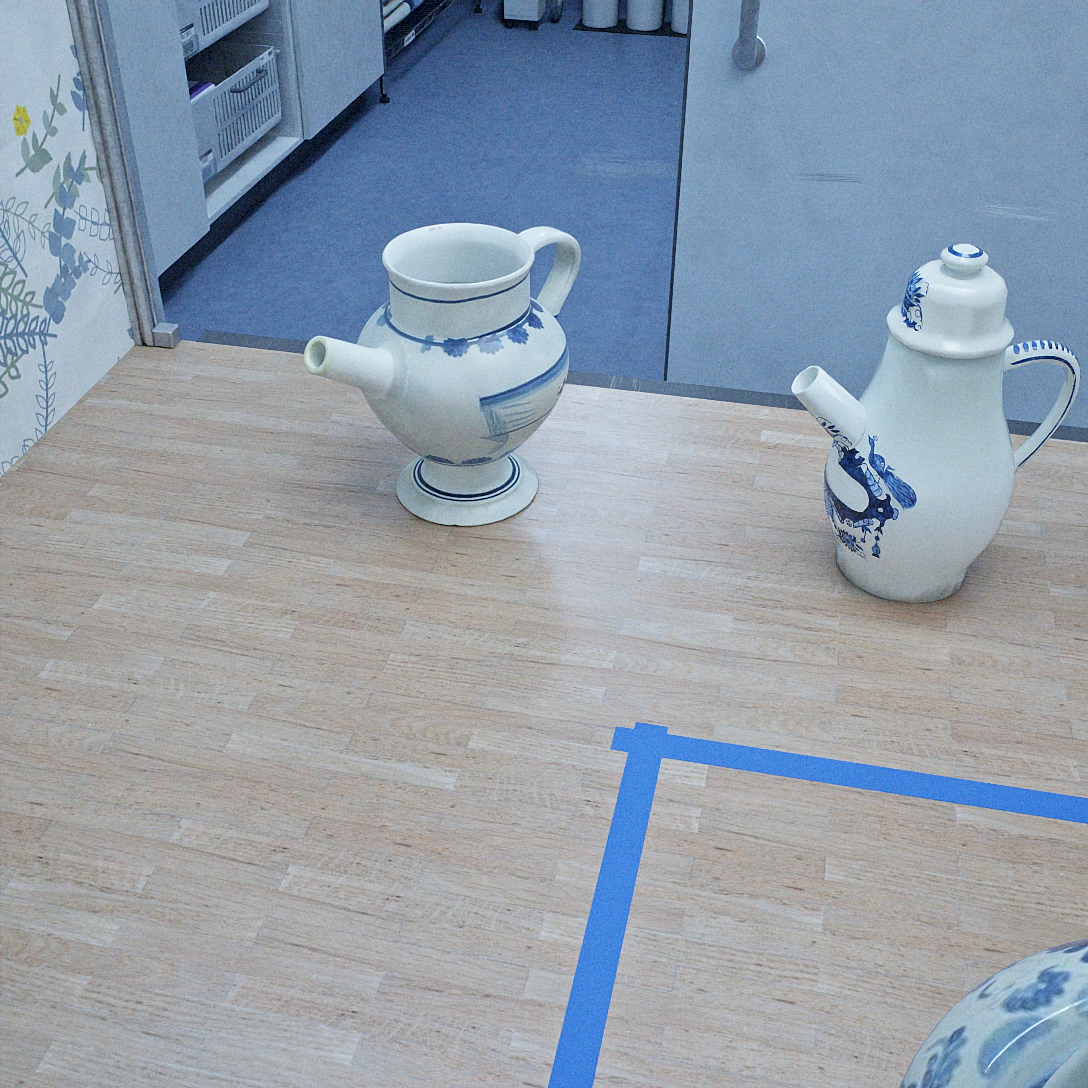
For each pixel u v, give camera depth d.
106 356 1.187
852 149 1.679
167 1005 0.659
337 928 0.697
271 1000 0.662
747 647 0.885
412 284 0.891
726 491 1.039
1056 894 0.718
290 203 3.588
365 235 3.412
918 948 0.689
